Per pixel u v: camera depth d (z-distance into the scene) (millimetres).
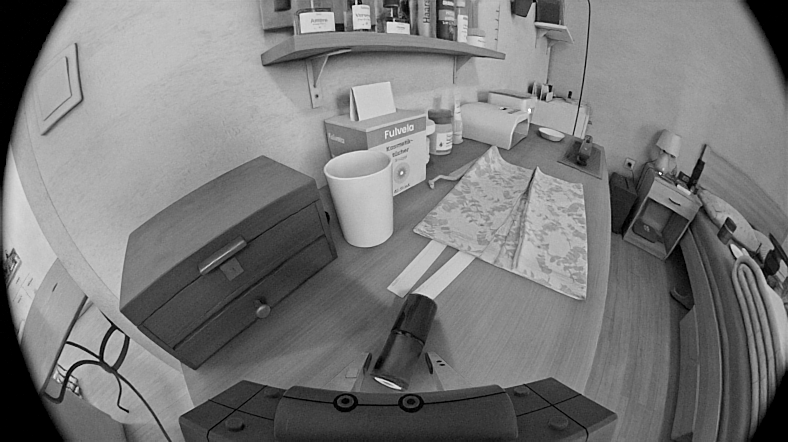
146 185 178
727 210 543
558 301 206
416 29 319
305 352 176
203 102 203
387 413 51
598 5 827
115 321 155
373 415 50
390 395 60
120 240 159
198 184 241
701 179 816
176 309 122
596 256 249
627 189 1194
